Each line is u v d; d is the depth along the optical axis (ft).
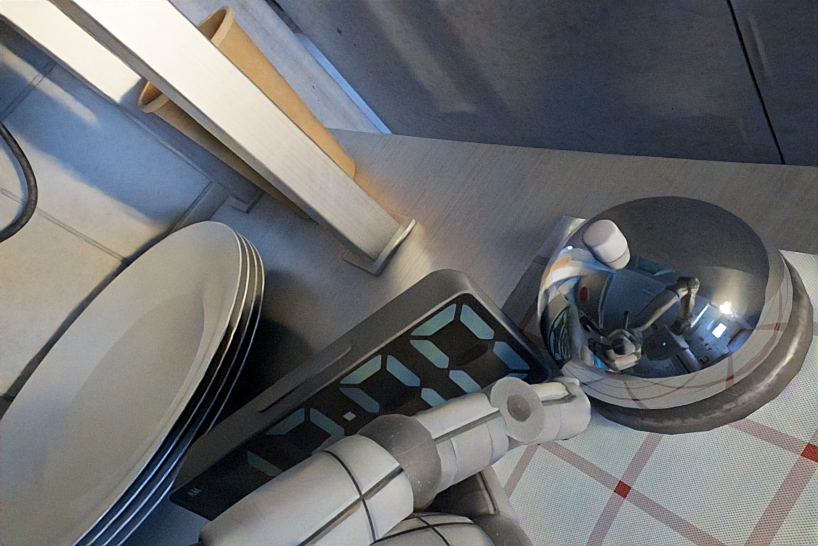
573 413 0.511
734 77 1.056
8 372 1.806
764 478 0.580
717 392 0.591
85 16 0.835
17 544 1.227
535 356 0.735
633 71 1.182
